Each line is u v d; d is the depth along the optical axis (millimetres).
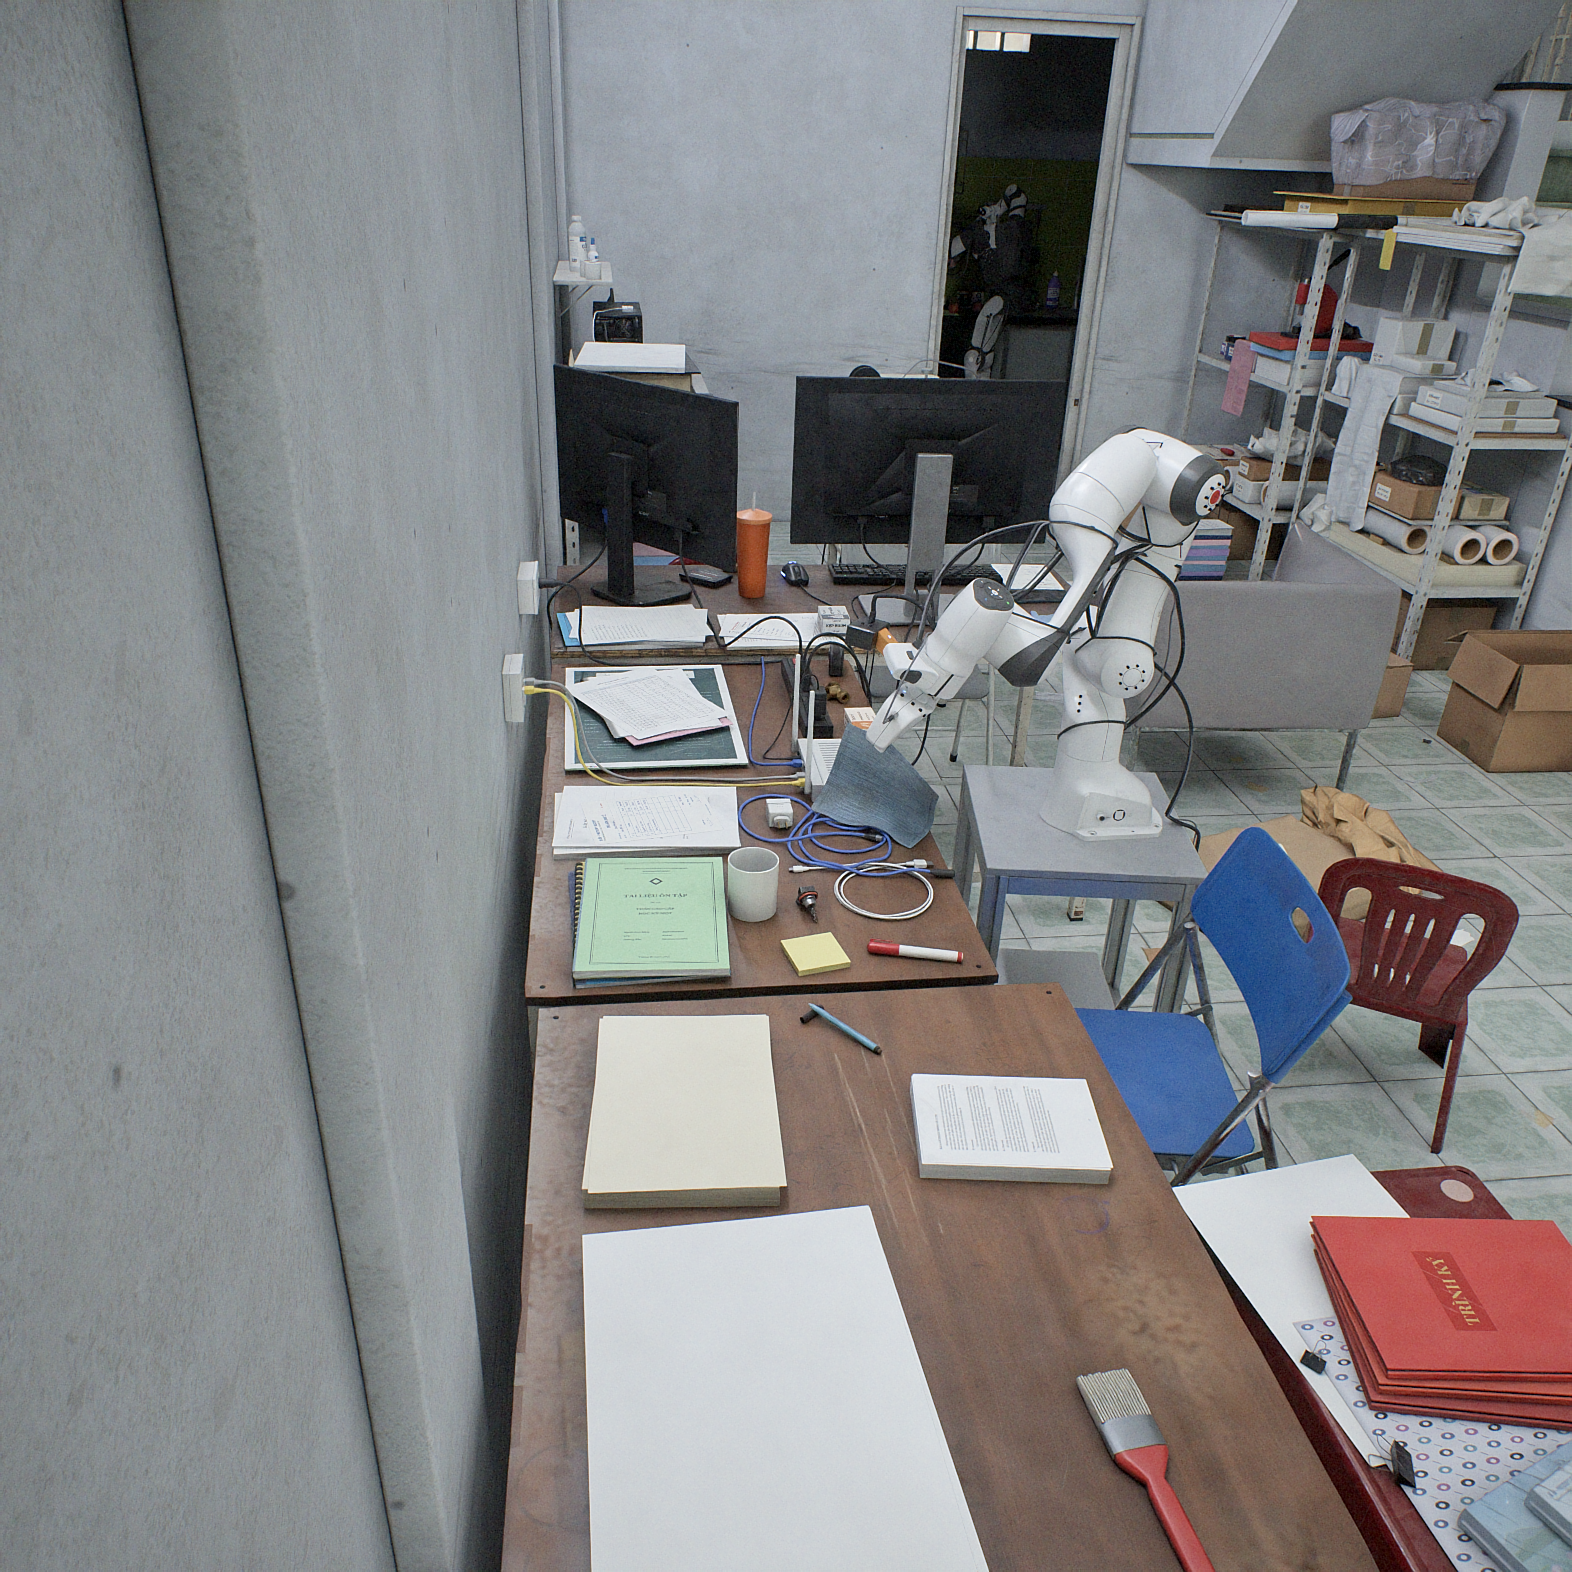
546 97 4593
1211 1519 1064
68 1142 409
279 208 555
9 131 389
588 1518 1046
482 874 1678
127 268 482
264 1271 625
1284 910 1946
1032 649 1904
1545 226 4160
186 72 495
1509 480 4898
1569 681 3991
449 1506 947
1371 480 4979
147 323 502
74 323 432
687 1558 987
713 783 2244
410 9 1247
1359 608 3500
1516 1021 2938
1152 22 5632
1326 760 4183
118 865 457
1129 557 2109
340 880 667
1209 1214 1692
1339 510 5194
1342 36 4625
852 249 5993
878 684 3475
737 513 3033
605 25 5448
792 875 1972
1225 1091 2011
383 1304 812
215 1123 557
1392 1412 1434
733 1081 1494
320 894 670
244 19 508
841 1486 1045
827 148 5780
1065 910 3299
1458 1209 1721
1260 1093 1762
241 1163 593
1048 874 2202
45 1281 391
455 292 1561
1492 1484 1360
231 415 555
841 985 1726
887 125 5768
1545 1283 1557
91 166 451
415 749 1145
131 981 466
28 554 393
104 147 463
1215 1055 2090
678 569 3279
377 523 768
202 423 555
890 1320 1194
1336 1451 1399
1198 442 6650
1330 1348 1508
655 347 4008
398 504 1090
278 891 668
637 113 5617
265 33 539
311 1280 716
